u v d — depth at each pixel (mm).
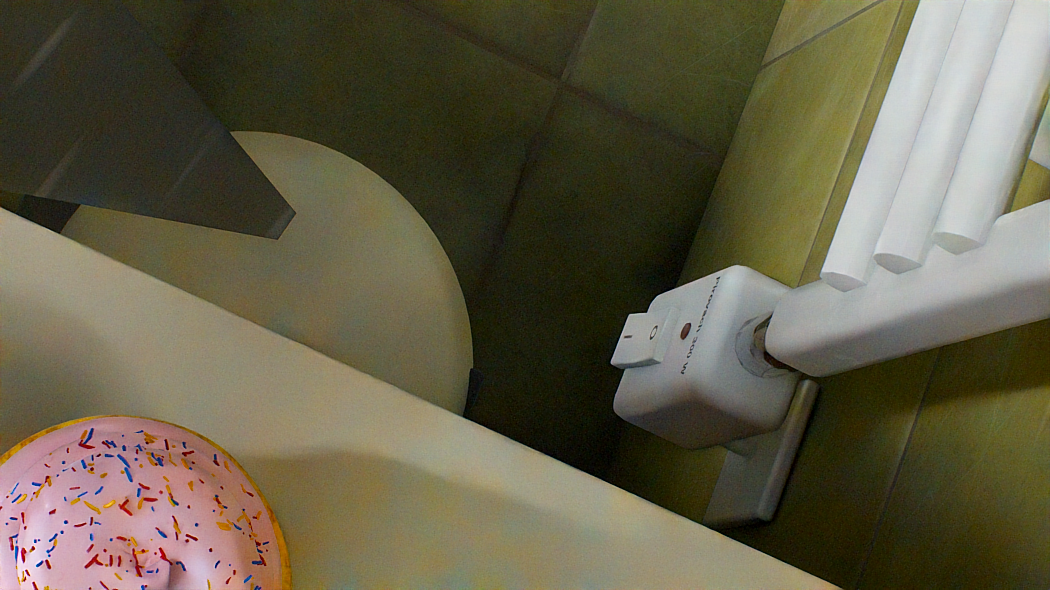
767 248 1368
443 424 505
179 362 490
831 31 1432
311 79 1447
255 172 113
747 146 1481
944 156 888
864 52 1361
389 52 1463
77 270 486
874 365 1157
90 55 97
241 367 494
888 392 1128
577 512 511
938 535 1017
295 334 1116
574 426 1467
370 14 1463
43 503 426
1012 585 939
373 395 501
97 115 100
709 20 1528
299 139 1161
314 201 1138
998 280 824
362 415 500
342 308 1126
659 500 1353
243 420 492
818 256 1288
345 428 498
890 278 903
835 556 1103
